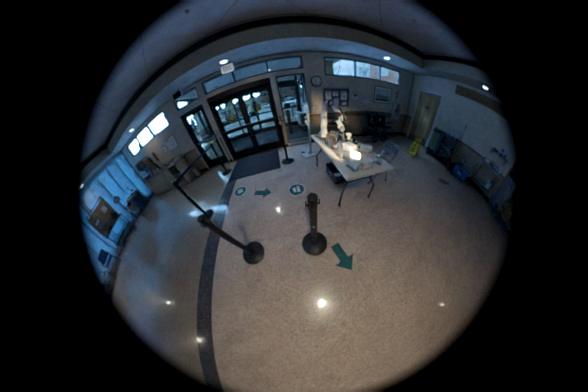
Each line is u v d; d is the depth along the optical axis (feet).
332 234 4.709
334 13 2.152
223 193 7.791
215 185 8.776
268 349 1.575
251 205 6.576
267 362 1.147
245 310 2.667
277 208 6.188
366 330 1.737
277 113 9.411
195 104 6.684
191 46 2.178
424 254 2.922
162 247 4.426
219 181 9.132
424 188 5.397
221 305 2.692
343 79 7.789
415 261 2.900
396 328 1.393
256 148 11.738
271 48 4.624
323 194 6.487
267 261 4.158
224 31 2.329
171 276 3.166
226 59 4.300
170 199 8.496
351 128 11.619
